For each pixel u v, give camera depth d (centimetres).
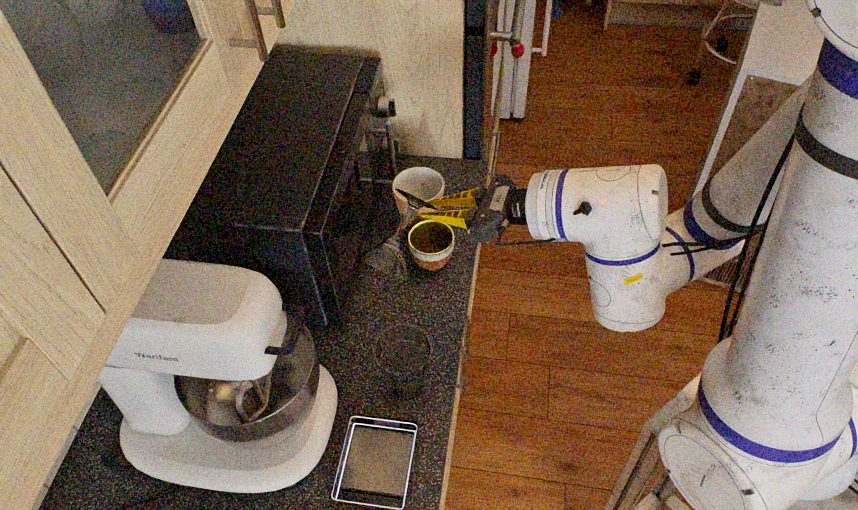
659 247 89.4
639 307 91.3
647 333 223.1
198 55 74.6
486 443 201.8
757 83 173.6
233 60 82.3
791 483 75.6
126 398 98.8
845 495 99.4
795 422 69.9
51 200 53.0
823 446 70.8
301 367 107.3
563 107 300.0
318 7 125.7
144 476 105.7
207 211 103.8
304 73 125.5
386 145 135.7
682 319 225.8
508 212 93.6
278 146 112.7
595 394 210.0
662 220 85.7
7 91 47.2
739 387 72.5
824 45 49.2
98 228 59.3
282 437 96.6
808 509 98.5
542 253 247.4
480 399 211.0
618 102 299.8
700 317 225.9
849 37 43.9
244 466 101.7
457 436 203.7
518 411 207.8
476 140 145.5
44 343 53.8
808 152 52.5
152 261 69.4
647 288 90.1
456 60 129.3
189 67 73.1
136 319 81.6
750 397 71.5
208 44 76.7
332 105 119.0
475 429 204.8
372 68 125.7
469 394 212.3
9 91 47.4
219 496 103.0
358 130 116.0
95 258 59.3
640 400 208.0
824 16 44.7
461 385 136.4
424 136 145.3
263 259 107.5
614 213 84.3
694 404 81.8
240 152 112.3
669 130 286.0
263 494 102.7
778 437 70.3
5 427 50.3
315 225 101.0
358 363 116.3
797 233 56.7
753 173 77.8
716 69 310.8
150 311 82.2
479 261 246.7
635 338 222.1
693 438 80.0
